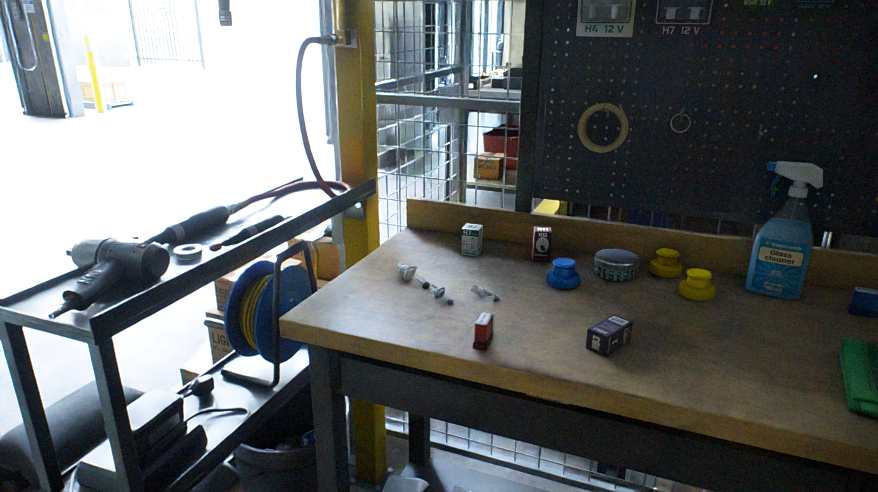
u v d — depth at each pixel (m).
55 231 4.248
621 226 1.416
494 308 1.195
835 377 0.976
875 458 0.822
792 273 1.213
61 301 0.987
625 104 1.326
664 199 1.360
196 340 2.869
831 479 0.899
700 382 0.961
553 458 2.129
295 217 1.298
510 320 1.149
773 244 1.214
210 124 8.169
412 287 1.283
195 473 1.120
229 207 1.364
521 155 1.451
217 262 1.095
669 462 0.990
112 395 0.923
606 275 1.317
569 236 1.472
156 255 1.040
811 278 1.299
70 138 7.247
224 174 5.725
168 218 4.523
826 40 1.154
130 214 4.605
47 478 1.069
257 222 1.244
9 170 5.818
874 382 0.928
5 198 4.970
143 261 1.024
